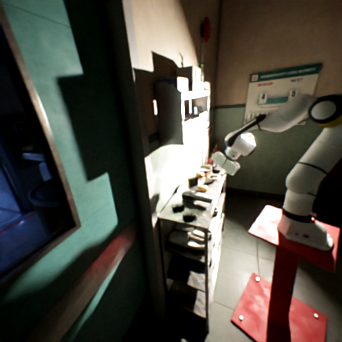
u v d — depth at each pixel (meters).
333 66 1.964
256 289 1.517
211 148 2.572
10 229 2.465
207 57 1.875
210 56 1.987
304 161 0.881
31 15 0.499
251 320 1.338
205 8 1.628
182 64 1.269
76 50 0.612
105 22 0.713
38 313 0.589
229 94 2.375
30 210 2.793
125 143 0.870
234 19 2.111
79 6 0.617
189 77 1.072
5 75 2.418
